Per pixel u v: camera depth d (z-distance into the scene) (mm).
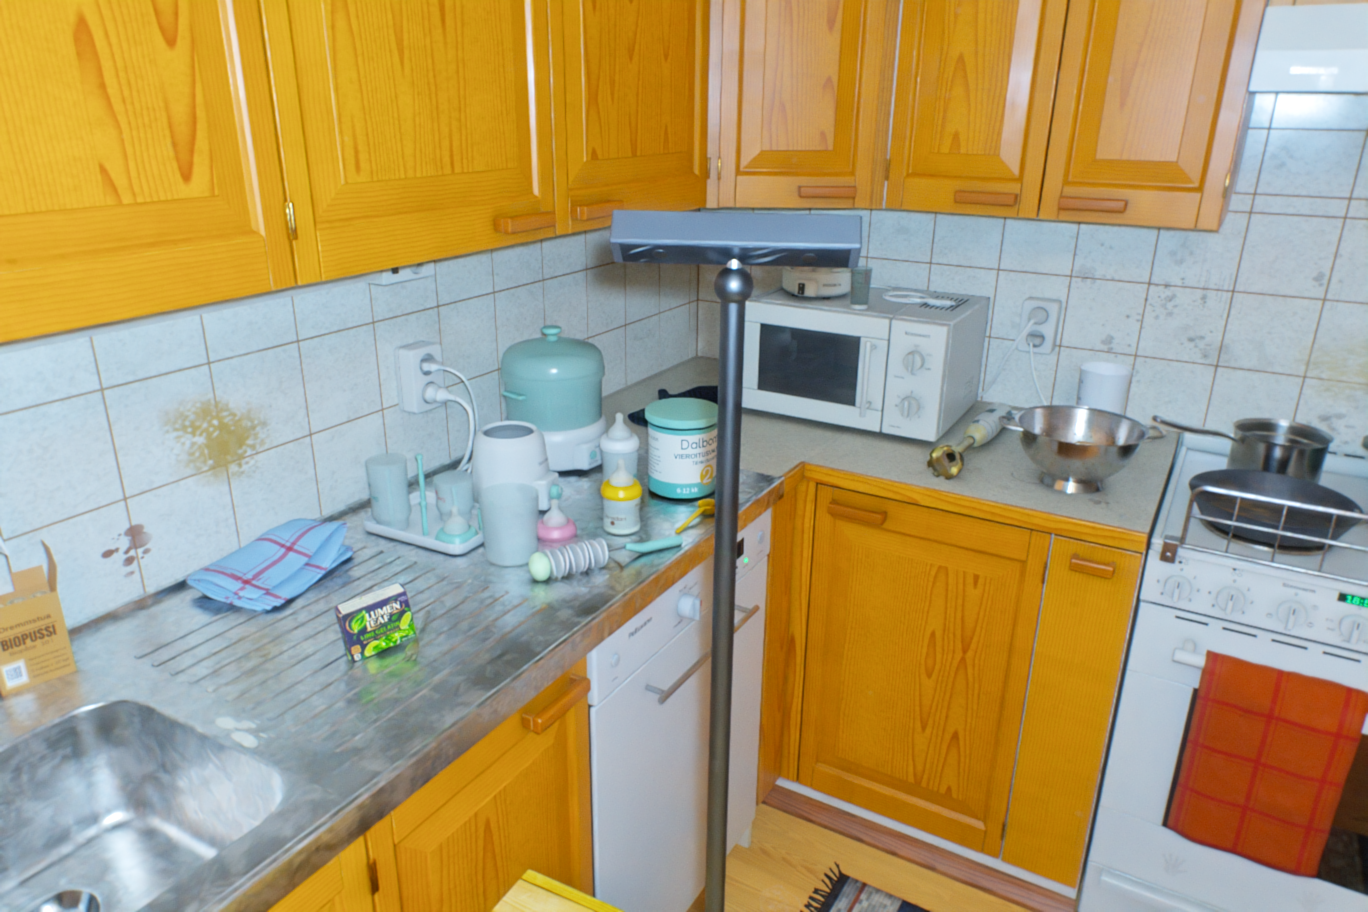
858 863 2132
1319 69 1416
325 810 983
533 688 1228
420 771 1066
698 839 1850
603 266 2195
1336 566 1548
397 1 1192
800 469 1892
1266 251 1917
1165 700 1698
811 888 2064
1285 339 1946
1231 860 1726
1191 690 1670
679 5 1726
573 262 2095
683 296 2535
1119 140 1706
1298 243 1887
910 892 2057
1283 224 1890
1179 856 1773
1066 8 1689
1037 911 2008
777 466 1888
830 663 2049
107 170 934
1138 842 1805
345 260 1196
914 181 1904
